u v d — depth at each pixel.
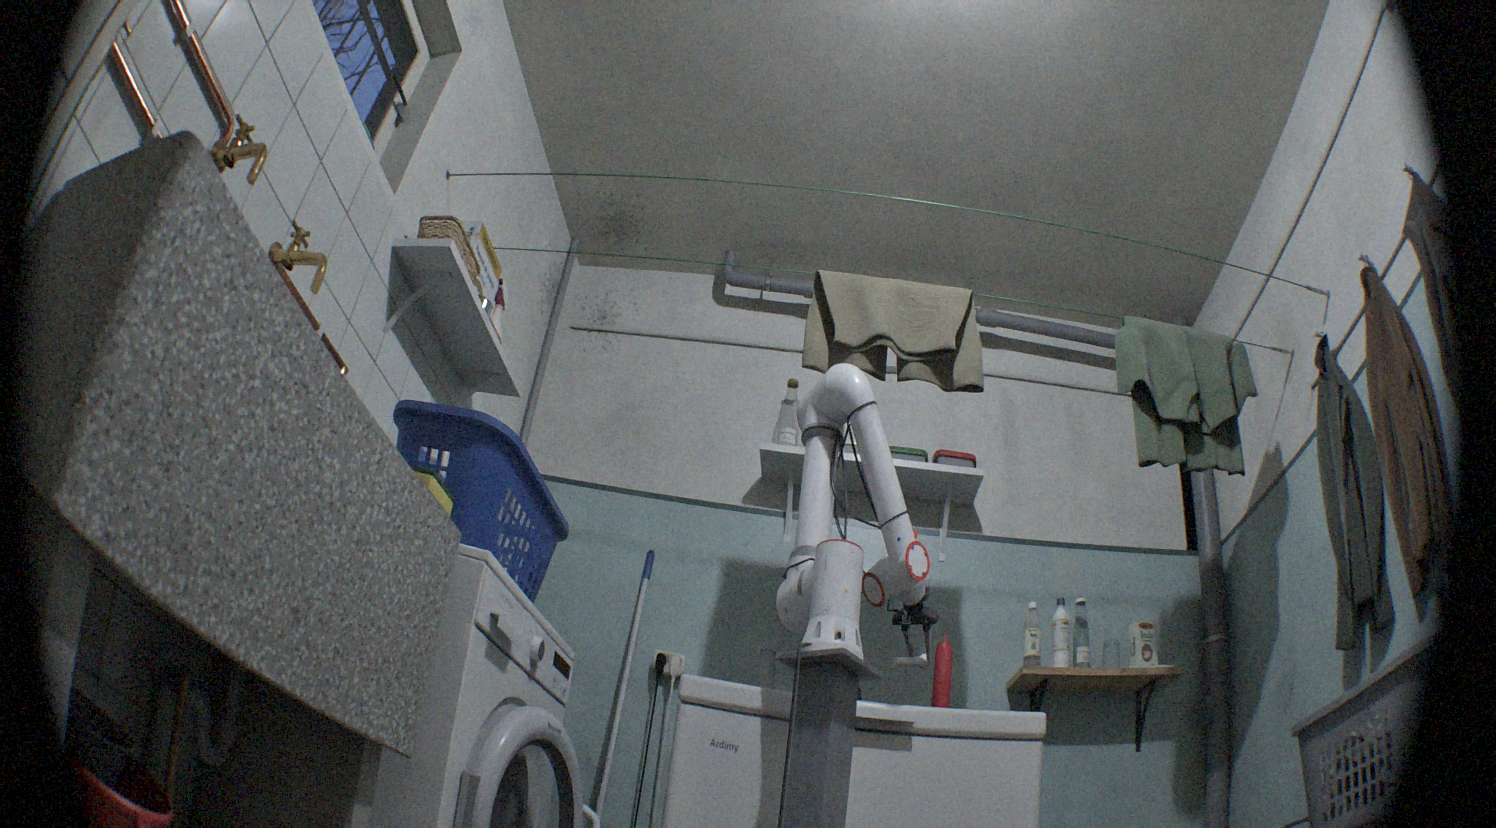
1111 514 2.448
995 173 2.357
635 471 2.716
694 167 2.624
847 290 1.975
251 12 1.025
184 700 0.789
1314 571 1.531
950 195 2.484
